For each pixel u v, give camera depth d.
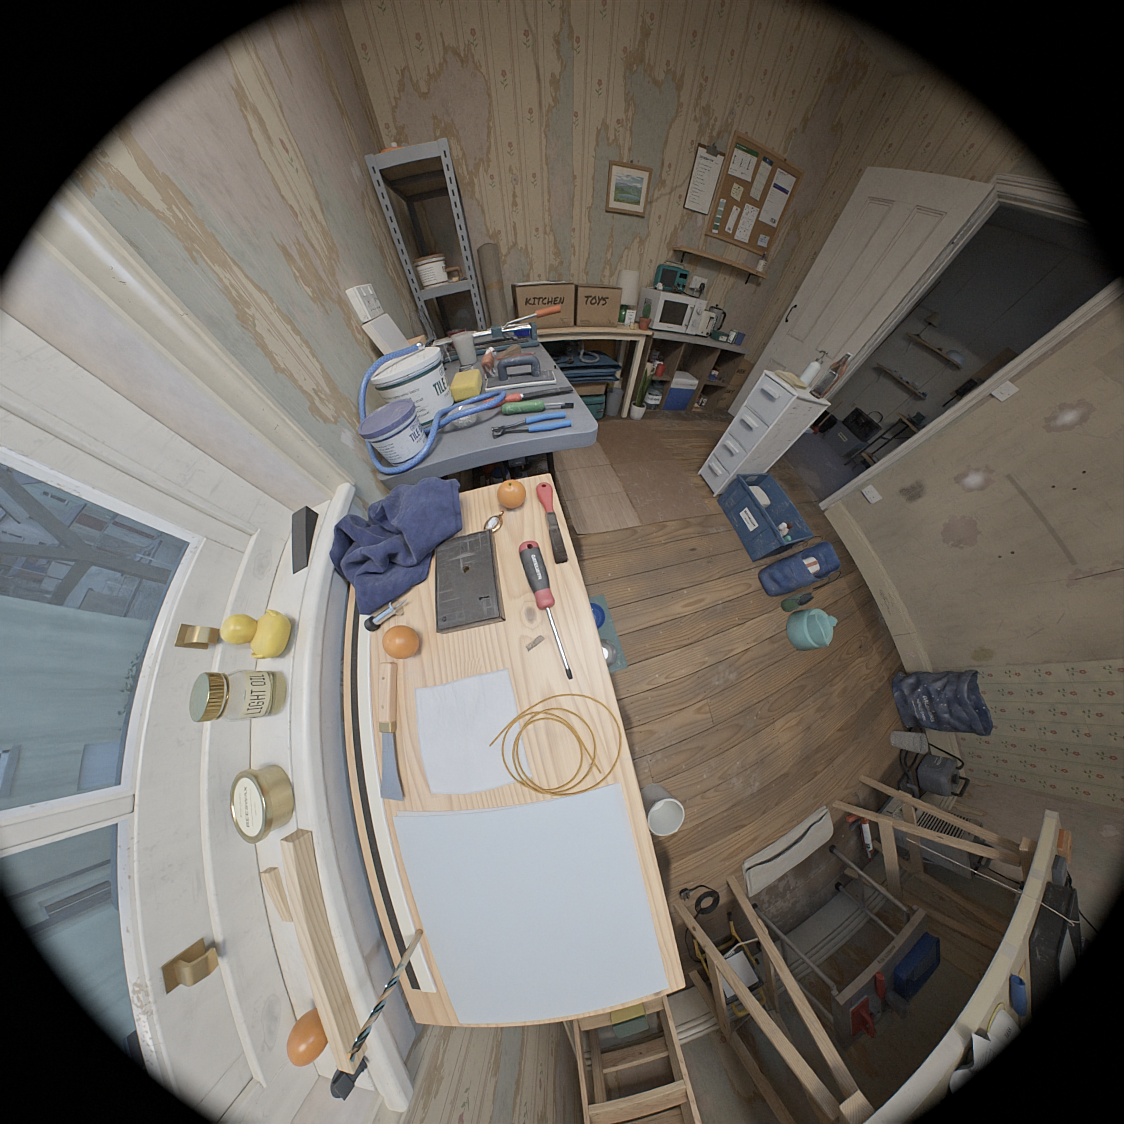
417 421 0.377
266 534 0.233
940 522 0.585
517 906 0.149
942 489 0.538
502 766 0.222
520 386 0.539
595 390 1.443
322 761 0.174
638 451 1.536
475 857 0.174
